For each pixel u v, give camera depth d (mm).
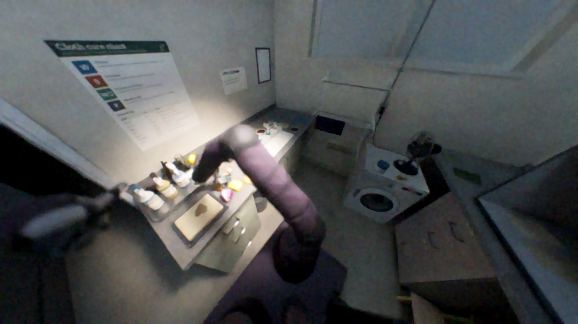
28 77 402
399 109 1183
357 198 1342
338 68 1272
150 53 644
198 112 989
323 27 1242
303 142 2086
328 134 1765
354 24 1111
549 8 627
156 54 666
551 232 545
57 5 403
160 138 819
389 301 947
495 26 747
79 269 1083
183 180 784
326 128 1314
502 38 755
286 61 1508
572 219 533
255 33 1183
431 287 776
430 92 1002
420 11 878
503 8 700
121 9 518
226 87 1126
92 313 886
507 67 788
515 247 507
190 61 820
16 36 366
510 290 431
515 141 877
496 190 638
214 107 1096
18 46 373
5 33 352
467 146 1047
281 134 1323
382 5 960
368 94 1258
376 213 1372
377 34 1070
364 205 1361
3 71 367
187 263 519
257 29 1186
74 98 495
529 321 370
